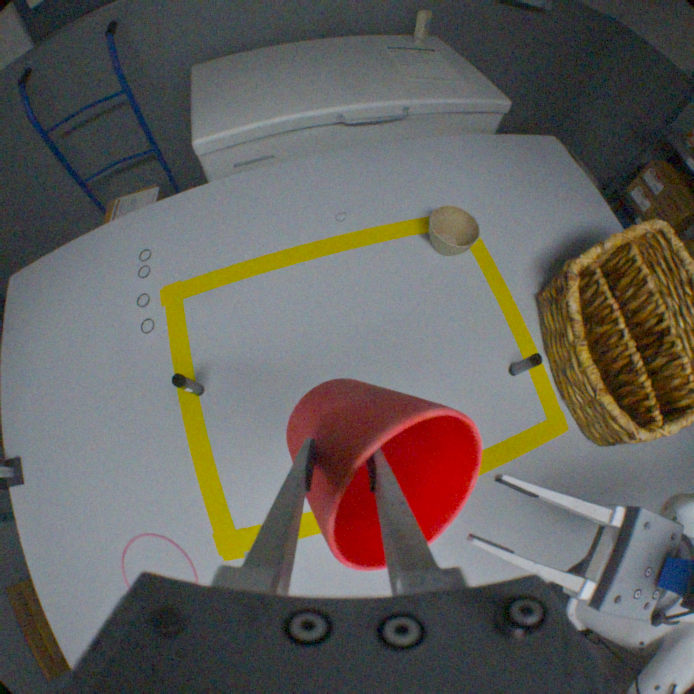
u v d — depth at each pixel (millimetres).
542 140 788
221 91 768
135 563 431
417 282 609
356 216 649
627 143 1278
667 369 412
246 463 501
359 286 601
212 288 589
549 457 519
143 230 628
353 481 238
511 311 600
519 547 469
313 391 218
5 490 891
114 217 1040
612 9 758
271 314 578
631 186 1108
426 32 863
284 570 75
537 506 492
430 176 696
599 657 957
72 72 657
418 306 594
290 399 536
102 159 1088
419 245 634
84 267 598
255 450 508
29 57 490
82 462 477
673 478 501
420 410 151
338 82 786
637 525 153
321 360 557
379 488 121
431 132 907
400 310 590
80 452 482
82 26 520
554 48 1085
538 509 490
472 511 490
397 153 716
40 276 589
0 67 436
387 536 95
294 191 665
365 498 223
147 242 618
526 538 474
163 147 1198
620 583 139
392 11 885
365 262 617
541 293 587
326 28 917
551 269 637
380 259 620
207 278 595
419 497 211
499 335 584
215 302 581
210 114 729
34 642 578
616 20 821
